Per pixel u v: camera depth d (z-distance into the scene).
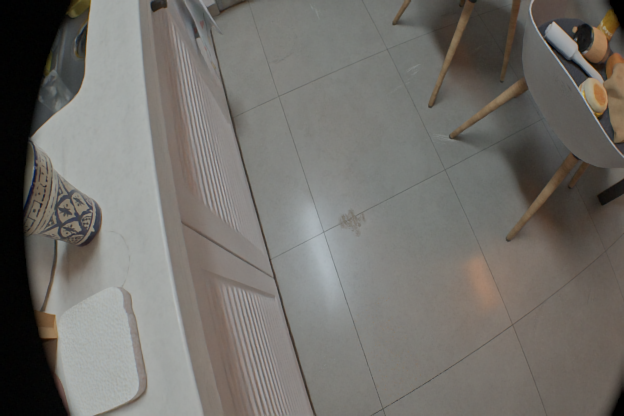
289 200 1.211
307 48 1.415
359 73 1.373
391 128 1.295
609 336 1.045
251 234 0.903
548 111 0.745
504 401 1.002
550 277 1.117
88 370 0.267
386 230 1.175
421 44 1.419
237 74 1.380
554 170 1.240
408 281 1.122
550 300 1.093
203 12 0.870
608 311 1.072
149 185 0.338
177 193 0.439
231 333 0.482
